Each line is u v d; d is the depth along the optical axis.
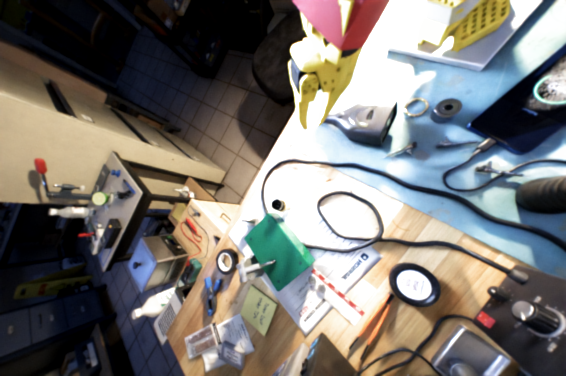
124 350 1.892
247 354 0.355
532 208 0.201
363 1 0.104
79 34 3.626
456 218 0.238
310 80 0.160
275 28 0.864
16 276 2.306
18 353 1.466
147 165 0.977
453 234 0.238
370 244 0.271
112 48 3.544
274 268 0.302
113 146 0.848
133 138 0.916
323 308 0.301
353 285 0.285
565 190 0.165
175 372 1.501
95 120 0.837
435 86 0.270
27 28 2.935
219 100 1.742
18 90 0.656
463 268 0.229
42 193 0.750
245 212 0.408
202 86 1.910
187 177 1.203
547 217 0.202
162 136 1.416
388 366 0.251
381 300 0.265
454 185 0.243
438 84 0.268
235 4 1.547
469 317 0.220
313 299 0.311
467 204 0.230
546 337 0.147
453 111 0.239
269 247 0.313
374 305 0.268
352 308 0.281
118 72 3.145
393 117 0.275
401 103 0.288
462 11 0.198
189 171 1.249
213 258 0.434
